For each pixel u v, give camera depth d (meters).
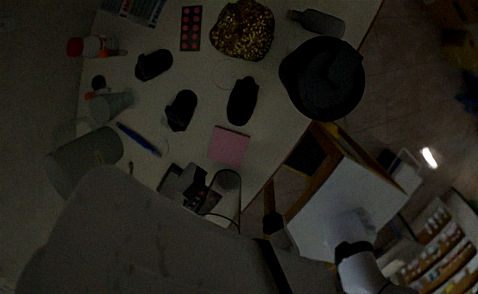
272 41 0.289
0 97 0.142
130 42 0.313
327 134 0.527
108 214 0.057
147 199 0.075
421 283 0.938
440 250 0.989
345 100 0.162
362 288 0.255
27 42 0.160
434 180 1.251
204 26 0.290
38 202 0.331
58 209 0.448
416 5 0.681
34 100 0.242
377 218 0.461
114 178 0.069
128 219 0.062
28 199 0.284
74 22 0.252
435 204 1.287
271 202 0.735
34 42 0.177
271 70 0.310
